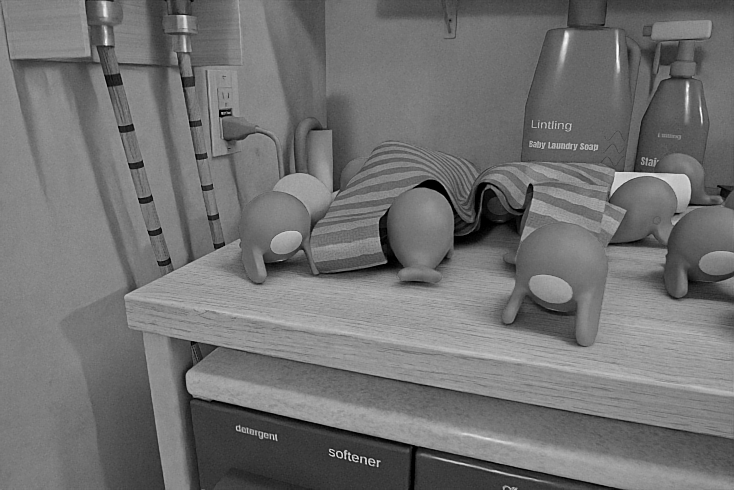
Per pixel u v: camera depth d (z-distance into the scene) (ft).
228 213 2.473
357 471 1.305
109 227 1.788
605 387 0.985
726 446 1.116
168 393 1.428
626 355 1.045
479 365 1.058
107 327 1.822
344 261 1.427
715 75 2.687
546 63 2.581
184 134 2.114
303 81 3.076
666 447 1.116
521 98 3.030
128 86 1.804
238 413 1.383
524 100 3.028
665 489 1.057
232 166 2.465
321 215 1.768
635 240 1.765
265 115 2.705
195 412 1.433
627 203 1.714
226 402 1.390
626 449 1.111
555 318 1.213
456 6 2.985
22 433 1.535
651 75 2.783
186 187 2.160
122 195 1.830
